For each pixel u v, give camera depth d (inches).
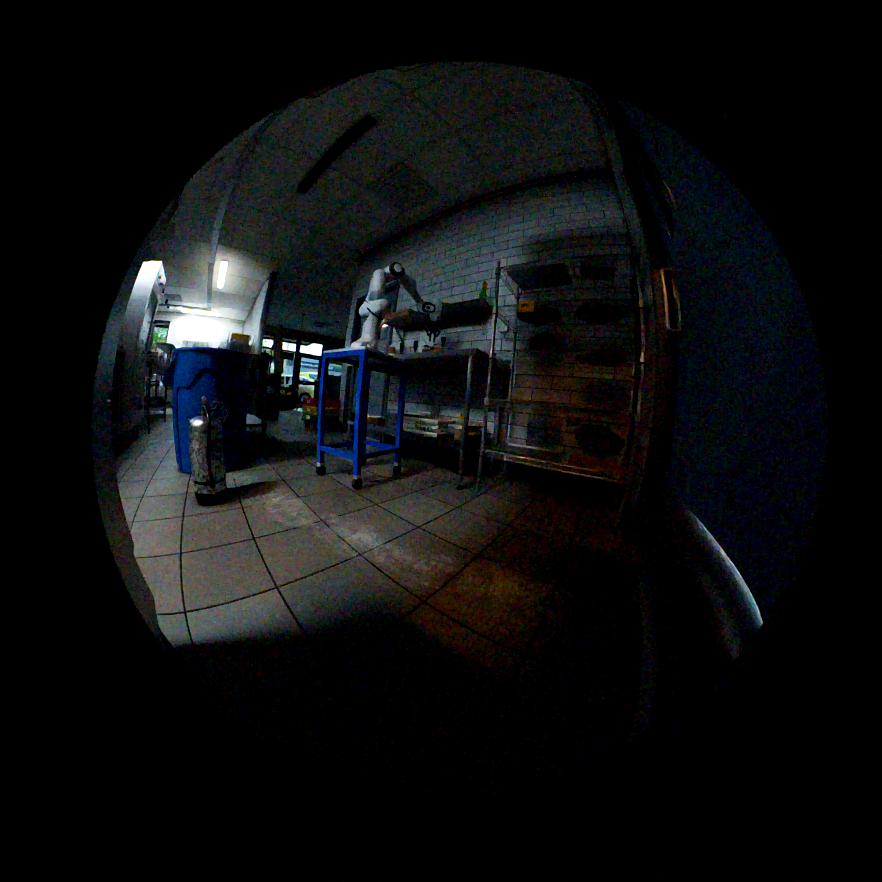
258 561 20.41
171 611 6.47
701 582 11.04
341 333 297.33
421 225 89.45
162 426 66.98
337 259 120.36
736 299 9.37
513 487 63.44
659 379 30.81
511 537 36.61
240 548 21.19
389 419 76.33
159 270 26.53
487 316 76.41
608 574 25.78
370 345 53.50
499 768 4.10
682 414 25.34
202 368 33.47
